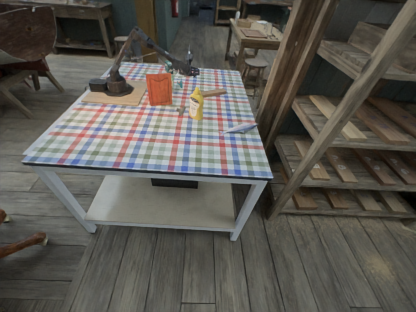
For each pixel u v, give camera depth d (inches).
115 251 52.73
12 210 59.24
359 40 38.09
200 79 62.49
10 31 71.49
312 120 44.47
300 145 58.63
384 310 47.06
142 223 49.66
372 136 41.33
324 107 47.67
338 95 55.55
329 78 52.00
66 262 50.02
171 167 33.93
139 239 55.45
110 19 155.17
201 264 51.78
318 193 64.87
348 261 54.85
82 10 136.13
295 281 50.33
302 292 48.65
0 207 59.69
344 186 49.24
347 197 64.46
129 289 46.74
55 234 54.90
